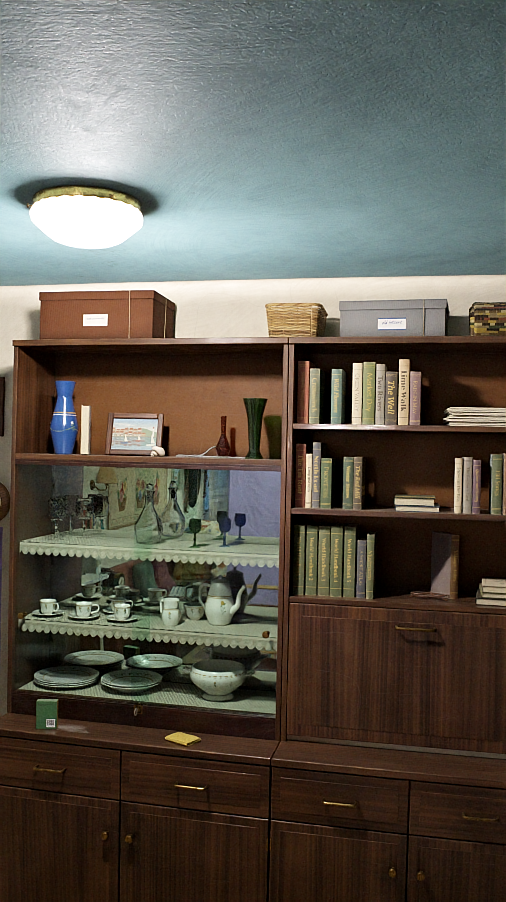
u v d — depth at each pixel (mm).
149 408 3179
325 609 2719
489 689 2601
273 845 2589
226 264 2839
